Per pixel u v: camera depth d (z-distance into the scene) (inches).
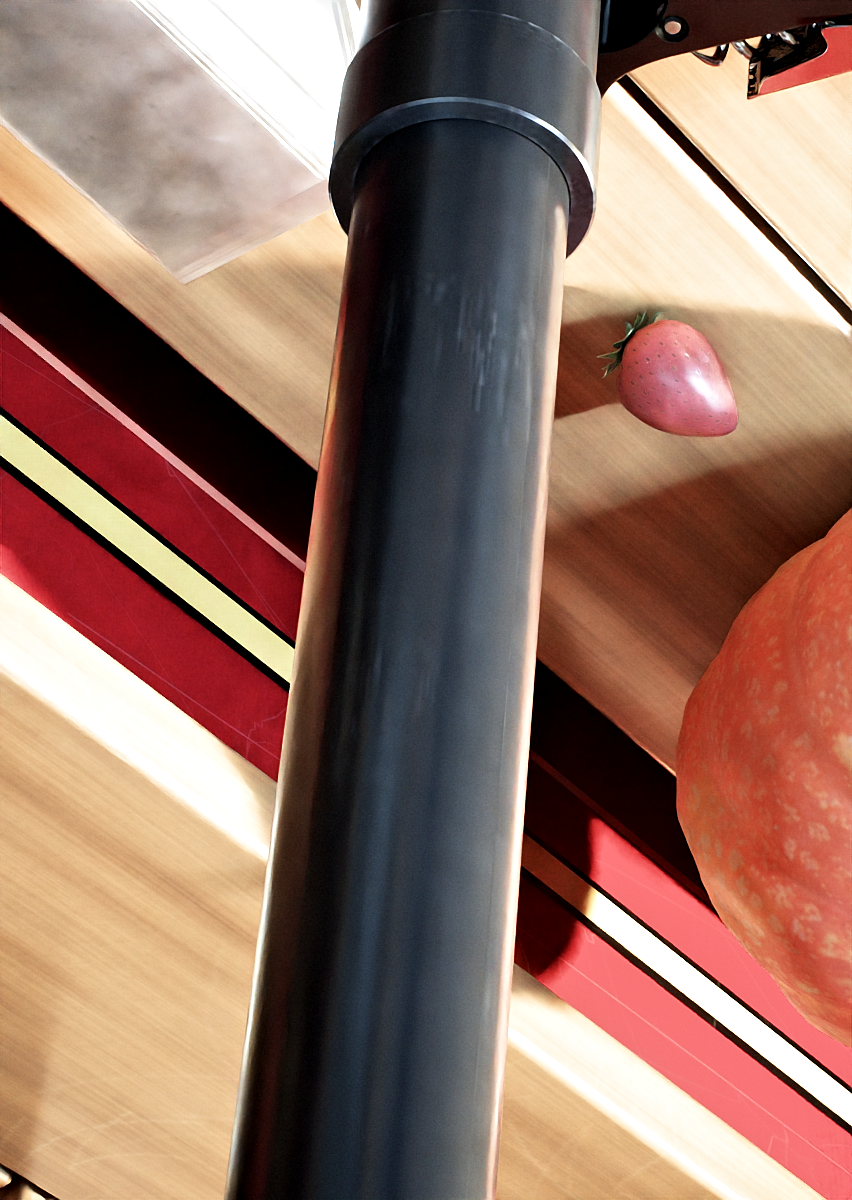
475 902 13.59
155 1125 33.14
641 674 31.47
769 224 26.75
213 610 30.60
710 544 29.88
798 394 28.22
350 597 14.46
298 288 27.70
